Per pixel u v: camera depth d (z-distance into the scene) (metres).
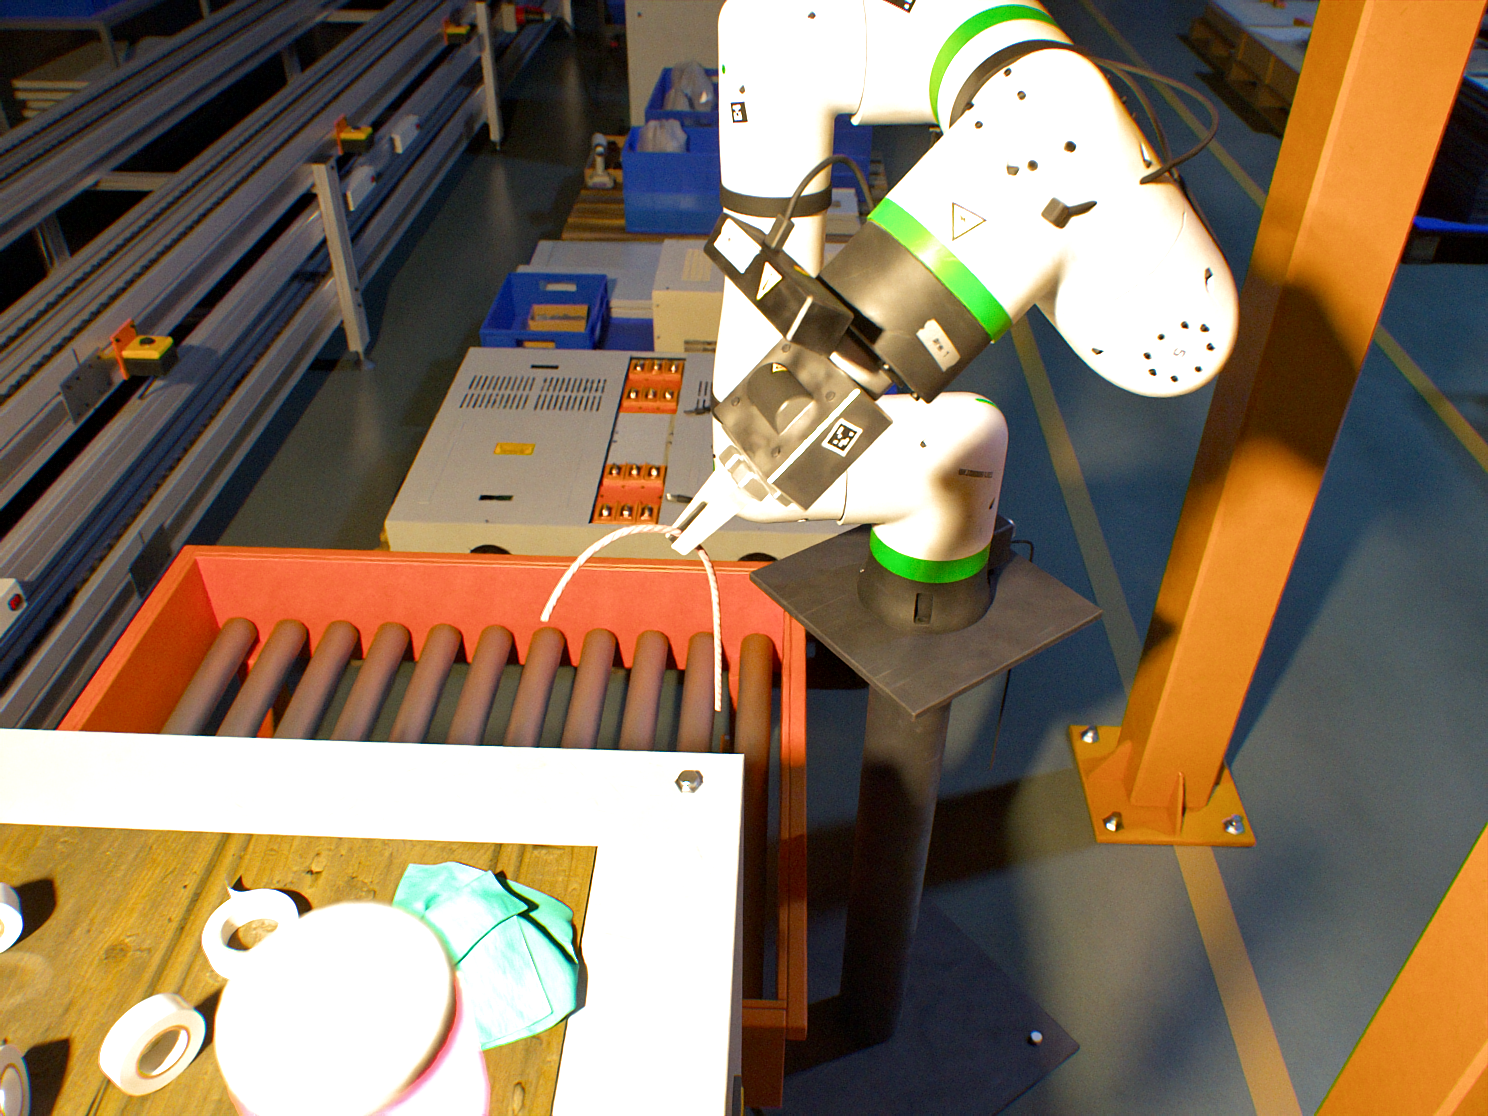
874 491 1.207
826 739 2.426
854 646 1.303
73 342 2.207
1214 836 2.214
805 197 1.057
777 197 1.051
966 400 1.233
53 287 2.448
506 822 0.896
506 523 2.466
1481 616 2.775
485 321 3.276
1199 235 0.683
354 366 3.667
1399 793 2.326
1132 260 0.658
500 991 0.769
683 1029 0.761
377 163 3.812
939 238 0.631
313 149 3.289
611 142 4.968
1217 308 0.699
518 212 4.757
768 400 0.679
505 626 2.225
